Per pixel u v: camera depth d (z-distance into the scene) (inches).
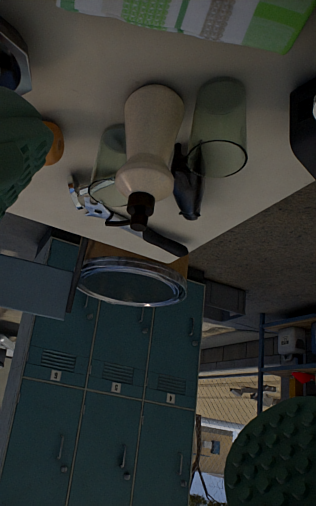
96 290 59.48
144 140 17.33
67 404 86.02
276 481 2.80
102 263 49.69
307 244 87.31
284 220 79.74
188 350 100.85
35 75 18.77
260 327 134.90
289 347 125.09
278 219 79.75
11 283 50.29
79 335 90.87
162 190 17.18
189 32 14.75
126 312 96.83
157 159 16.98
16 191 2.74
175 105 17.83
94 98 19.53
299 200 72.71
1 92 2.03
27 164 2.20
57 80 18.84
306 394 140.27
